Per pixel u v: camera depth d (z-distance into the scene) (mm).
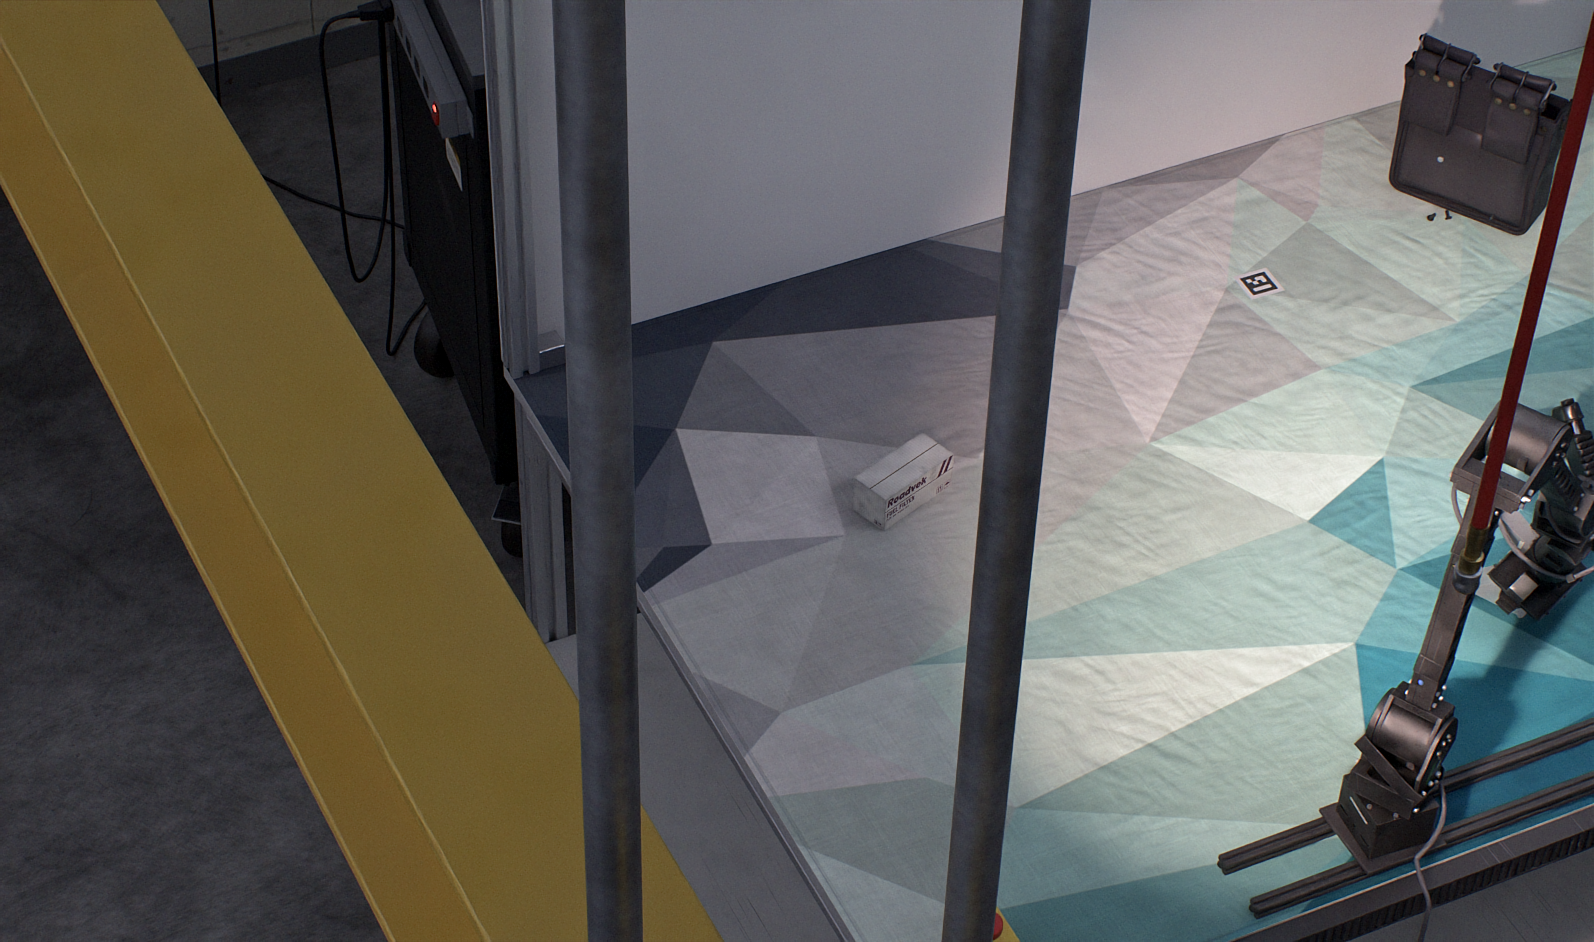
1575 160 2661
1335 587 4289
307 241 5961
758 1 4345
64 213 1732
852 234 4716
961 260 4754
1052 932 3879
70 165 1537
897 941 3868
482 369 5134
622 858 911
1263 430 4503
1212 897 3919
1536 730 4114
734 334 4634
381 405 1420
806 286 4710
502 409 5119
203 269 1484
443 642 1321
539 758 1277
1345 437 4494
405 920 1397
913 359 4600
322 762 1460
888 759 4070
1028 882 3933
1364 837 3924
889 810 4011
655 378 4567
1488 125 4672
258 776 5049
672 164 4474
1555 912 4584
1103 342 4629
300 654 1507
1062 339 4633
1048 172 803
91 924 4841
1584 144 4961
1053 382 4569
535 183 4391
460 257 5103
